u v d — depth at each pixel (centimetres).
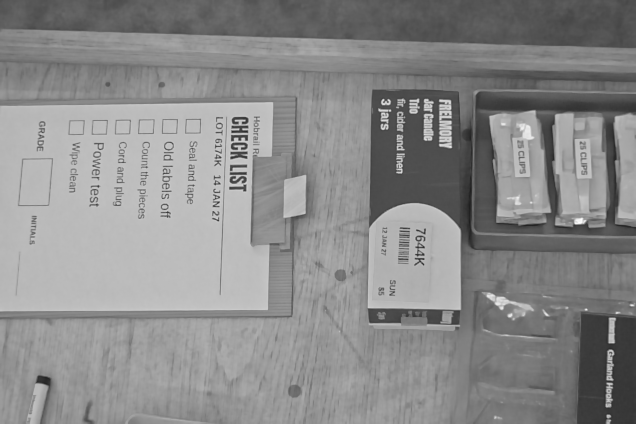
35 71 154.2
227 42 149.4
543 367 138.2
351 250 145.1
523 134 143.5
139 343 143.1
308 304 143.4
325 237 145.7
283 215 145.2
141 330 143.6
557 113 148.4
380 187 138.4
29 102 152.6
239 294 143.9
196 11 253.0
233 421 139.9
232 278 144.5
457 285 134.6
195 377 141.6
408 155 139.4
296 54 148.6
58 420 141.0
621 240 139.5
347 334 142.1
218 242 145.9
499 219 143.7
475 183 146.3
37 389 140.9
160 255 145.8
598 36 246.6
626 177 141.5
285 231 144.9
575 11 248.4
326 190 147.4
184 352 142.5
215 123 150.4
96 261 146.0
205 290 144.2
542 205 140.8
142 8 253.9
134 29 252.6
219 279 144.5
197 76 152.8
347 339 142.0
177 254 145.7
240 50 149.0
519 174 140.9
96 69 153.8
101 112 151.6
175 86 152.5
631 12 247.7
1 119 152.1
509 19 248.7
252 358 141.9
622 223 141.7
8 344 143.9
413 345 141.3
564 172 141.7
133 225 147.1
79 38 150.7
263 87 151.8
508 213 141.4
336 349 141.7
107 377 142.1
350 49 148.3
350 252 145.0
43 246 146.9
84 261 146.1
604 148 146.8
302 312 143.2
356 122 149.8
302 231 146.1
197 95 152.0
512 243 141.8
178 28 252.1
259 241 144.5
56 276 145.7
